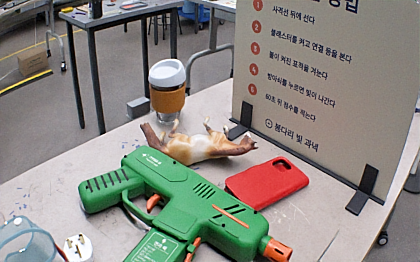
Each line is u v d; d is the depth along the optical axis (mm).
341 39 543
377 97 529
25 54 2911
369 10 483
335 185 630
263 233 475
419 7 407
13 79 2809
